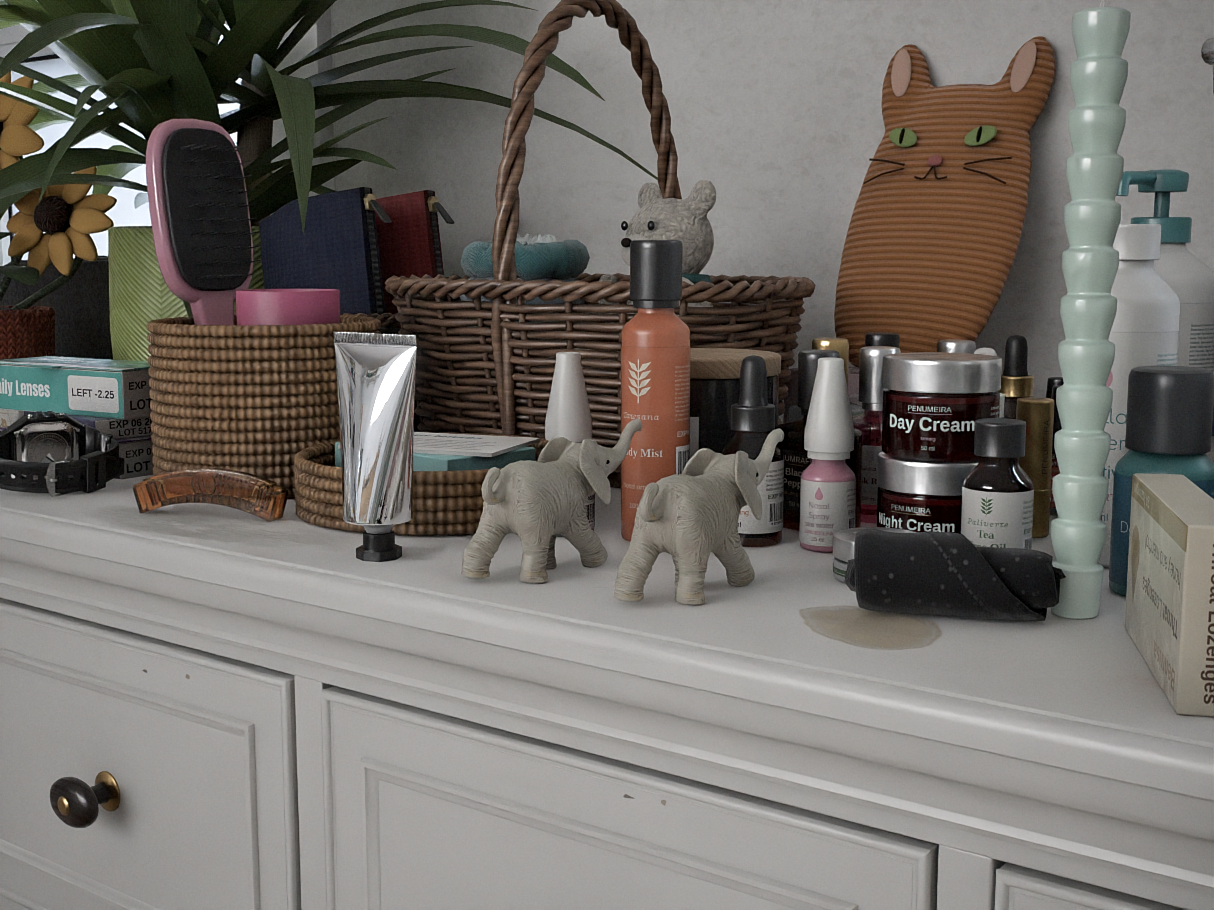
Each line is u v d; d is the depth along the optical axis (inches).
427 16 55.91
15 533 34.36
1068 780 19.61
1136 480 23.08
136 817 34.57
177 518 33.54
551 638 24.62
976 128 41.26
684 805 24.70
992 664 21.89
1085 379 23.98
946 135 41.93
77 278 57.62
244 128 51.36
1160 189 32.03
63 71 81.89
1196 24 39.27
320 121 51.37
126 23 43.61
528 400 38.24
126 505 35.21
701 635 23.51
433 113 56.27
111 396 39.16
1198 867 19.40
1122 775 18.94
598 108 51.52
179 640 32.81
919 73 43.39
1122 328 27.61
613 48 50.85
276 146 50.61
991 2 42.60
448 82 55.63
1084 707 19.85
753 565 28.65
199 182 38.71
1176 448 25.18
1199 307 31.62
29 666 36.54
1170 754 18.59
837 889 23.05
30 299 54.42
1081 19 23.29
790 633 23.63
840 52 45.67
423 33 48.69
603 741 25.64
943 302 40.33
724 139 48.55
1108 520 28.14
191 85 46.64
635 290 30.16
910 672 21.48
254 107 50.91
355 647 28.89
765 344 38.32
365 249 45.90
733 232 48.74
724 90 48.35
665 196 43.41
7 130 51.27
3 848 38.28
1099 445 24.05
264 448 35.58
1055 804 20.00
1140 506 22.65
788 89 46.91
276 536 31.47
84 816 33.91
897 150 42.84
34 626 36.35
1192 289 31.53
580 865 26.26
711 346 36.55
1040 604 23.87
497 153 54.55
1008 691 20.56
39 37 40.88
